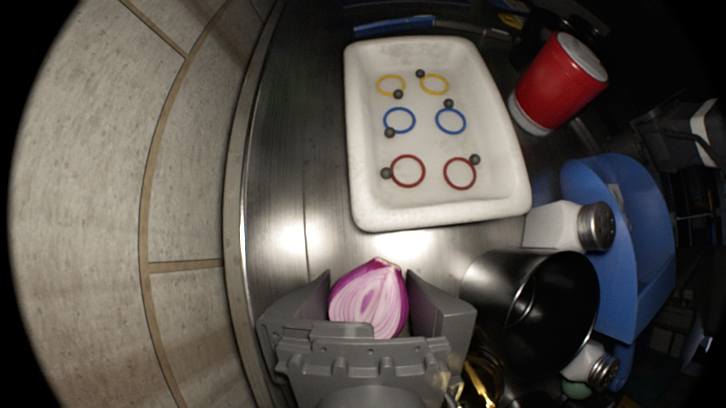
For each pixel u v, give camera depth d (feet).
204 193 0.501
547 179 0.614
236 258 0.363
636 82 2.888
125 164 0.224
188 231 0.428
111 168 0.187
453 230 0.639
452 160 0.640
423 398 0.228
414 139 0.676
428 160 0.662
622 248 0.301
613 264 0.336
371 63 0.683
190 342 0.344
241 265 0.361
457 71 0.669
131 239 0.243
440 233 0.643
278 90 0.527
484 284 0.456
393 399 0.201
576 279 0.353
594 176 0.389
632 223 0.437
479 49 0.713
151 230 0.304
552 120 0.500
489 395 0.460
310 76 0.784
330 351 0.234
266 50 0.441
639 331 0.203
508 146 0.510
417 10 0.789
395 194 0.661
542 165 0.622
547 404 0.391
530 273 0.313
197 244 0.457
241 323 0.346
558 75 0.346
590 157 0.573
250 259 0.383
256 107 0.421
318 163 0.719
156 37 0.196
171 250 0.360
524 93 0.523
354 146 0.553
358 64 0.612
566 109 0.419
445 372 0.224
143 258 0.270
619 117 3.045
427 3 0.743
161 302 0.296
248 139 0.402
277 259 0.492
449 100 0.636
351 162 0.549
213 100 0.504
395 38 0.596
